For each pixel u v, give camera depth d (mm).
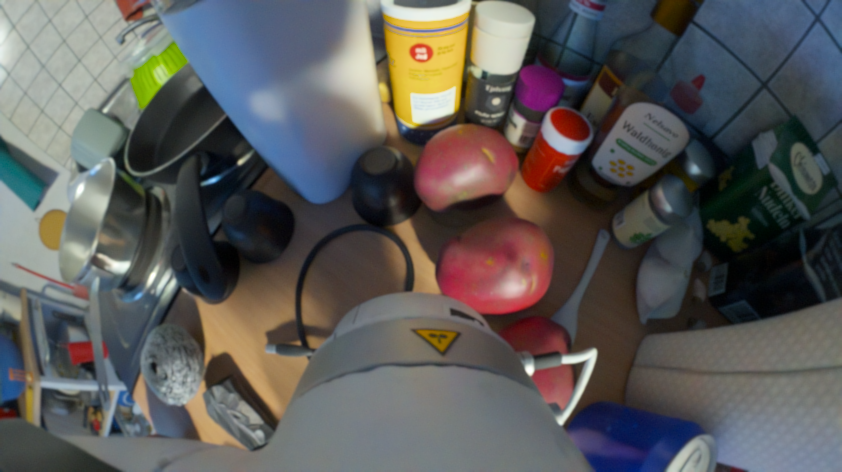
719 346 112
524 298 173
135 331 192
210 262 159
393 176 213
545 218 255
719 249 225
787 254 117
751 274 160
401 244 237
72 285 448
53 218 327
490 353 62
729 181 179
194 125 275
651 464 81
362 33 159
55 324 347
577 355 105
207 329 206
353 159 243
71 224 157
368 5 315
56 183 318
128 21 330
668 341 169
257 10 86
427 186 209
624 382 195
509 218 188
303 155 184
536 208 259
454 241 188
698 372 119
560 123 198
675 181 176
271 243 224
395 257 239
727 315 202
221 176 268
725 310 201
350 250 241
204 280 158
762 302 150
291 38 114
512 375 56
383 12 159
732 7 88
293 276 231
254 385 191
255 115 135
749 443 53
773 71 94
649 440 96
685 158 176
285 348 193
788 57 71
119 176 182
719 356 108
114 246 168
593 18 165
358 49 166
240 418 162
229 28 82
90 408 354
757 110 133
